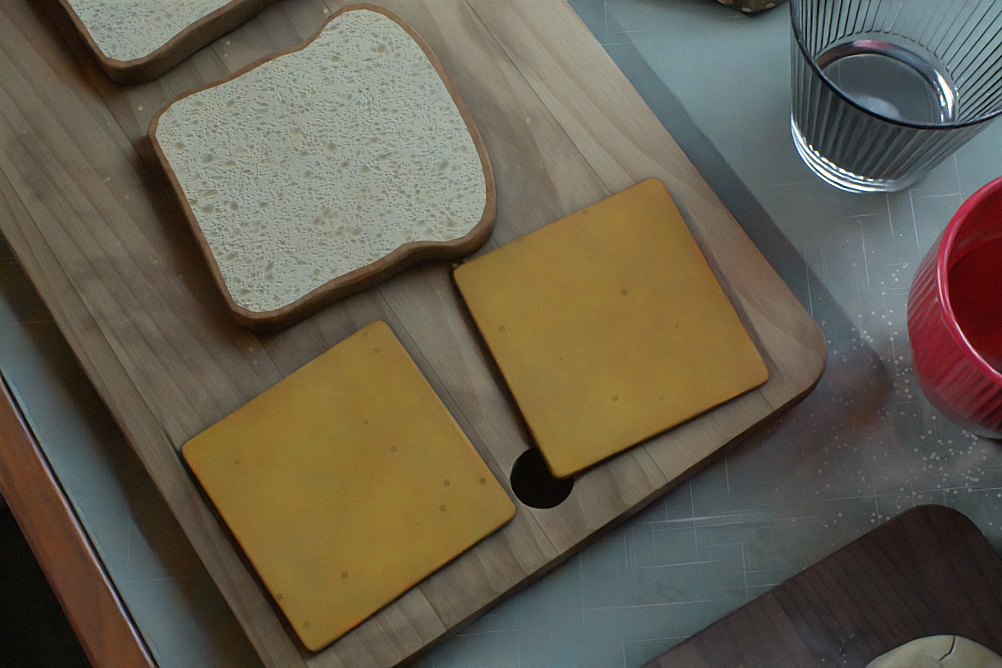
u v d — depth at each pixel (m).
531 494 0.527
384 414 0.513
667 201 0.534
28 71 0.561
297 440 0.511
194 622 0.516
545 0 0.565
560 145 0.546
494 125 0.549
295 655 0.493
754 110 0.570
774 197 0.559
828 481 0.526
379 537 0.500
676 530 0.522
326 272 0.519
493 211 0.525
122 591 0.520
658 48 0.579
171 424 0.518
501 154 0.546
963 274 0.521
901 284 0.547
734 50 0.578
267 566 0.498
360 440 0.510
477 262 0.529
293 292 0.517
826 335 0.542
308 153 0.532
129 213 0.542
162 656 0.513
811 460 0.528
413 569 0.497
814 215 0.556
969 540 0.500
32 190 0.546
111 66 0.545
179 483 0.512
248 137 0.535
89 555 0.524
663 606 0.514
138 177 0.546
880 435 0.530
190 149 0.534
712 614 0.513
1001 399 0.450
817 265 0.550
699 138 0.567
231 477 0.507
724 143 0.566
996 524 0.520
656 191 0.535
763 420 0.516
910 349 0.514
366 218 0.524
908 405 0.533
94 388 0.542
